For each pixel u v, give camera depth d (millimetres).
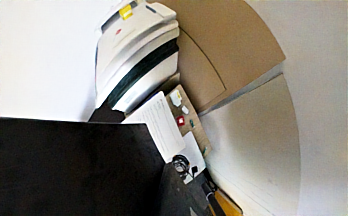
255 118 136
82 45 412
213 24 161
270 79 65
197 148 400
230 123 285
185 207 88
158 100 313
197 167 368
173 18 161
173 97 440
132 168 86
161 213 50
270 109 77
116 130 95
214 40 195
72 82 502
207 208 860
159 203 65
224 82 243
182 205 87
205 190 346
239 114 213
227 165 402
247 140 188
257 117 127
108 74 147
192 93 557
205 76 341
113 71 154
